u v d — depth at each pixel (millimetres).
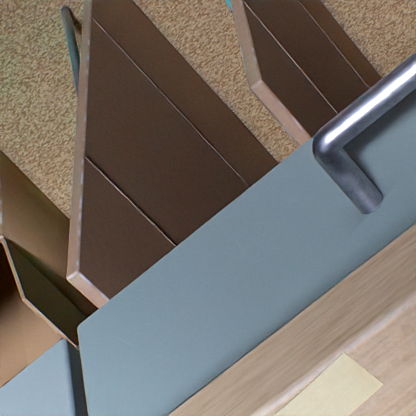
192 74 1053
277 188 483
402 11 1082
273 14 806
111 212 724
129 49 940
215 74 1077
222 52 1068
